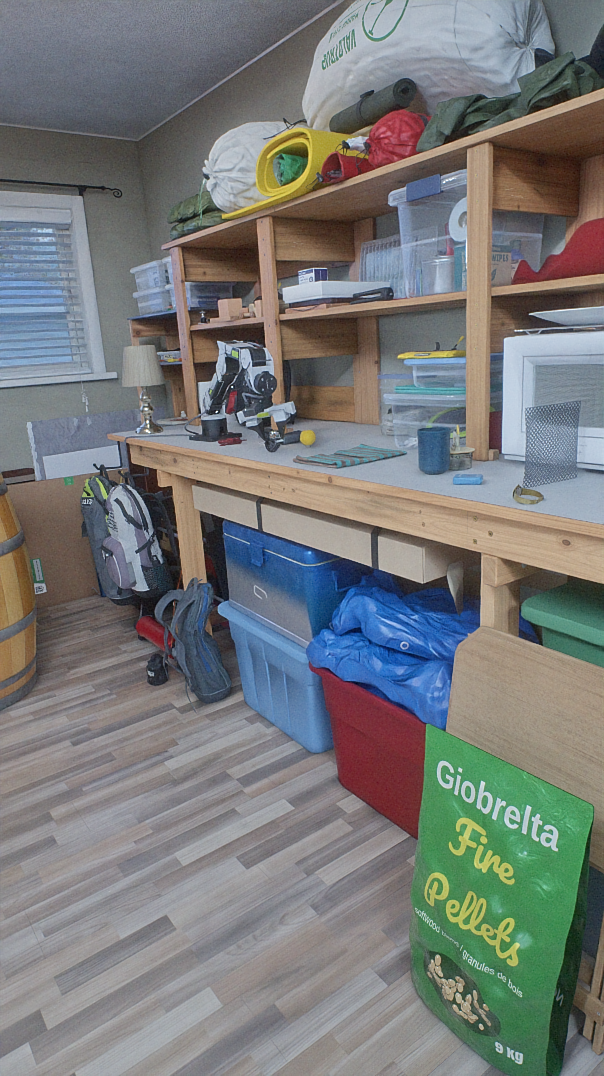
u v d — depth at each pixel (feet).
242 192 7.660
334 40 6.329
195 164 10.978
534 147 5.380
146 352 8.977
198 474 7.732
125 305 12.807
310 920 5.333
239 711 8.464
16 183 11.376
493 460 5.785
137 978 4.931
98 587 12.895
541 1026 3.900
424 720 5.383
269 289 7.737
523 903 3.894
